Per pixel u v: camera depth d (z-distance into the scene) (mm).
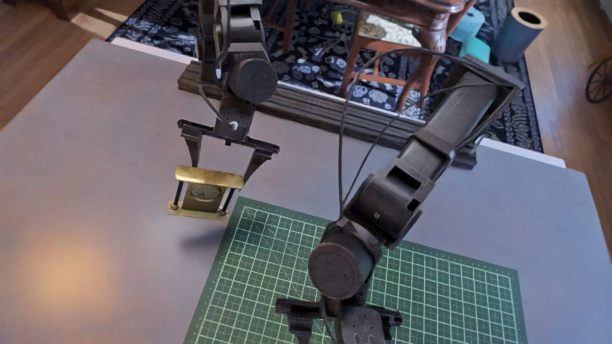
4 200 710
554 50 3002
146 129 859
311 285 699
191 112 909
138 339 607
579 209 908
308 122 930
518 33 2605
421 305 707
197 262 696
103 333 605
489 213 861
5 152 771
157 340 610
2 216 692
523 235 839
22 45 2165
